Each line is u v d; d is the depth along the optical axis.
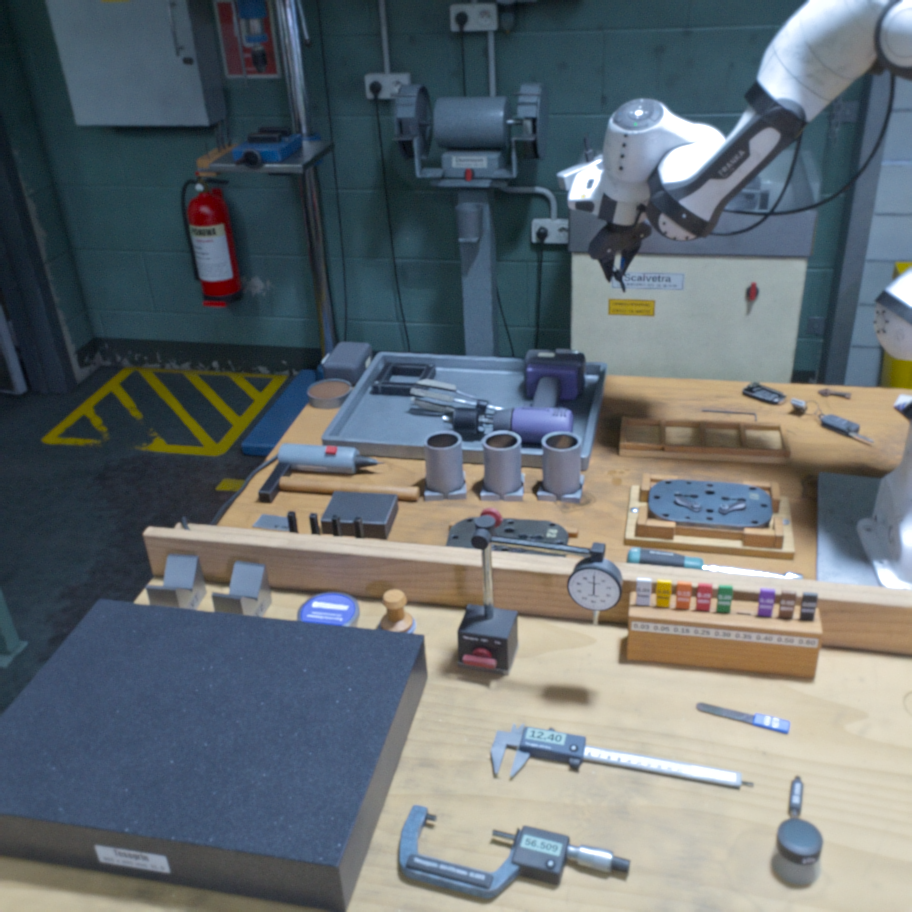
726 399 1.760
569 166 3.289
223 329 3.907
